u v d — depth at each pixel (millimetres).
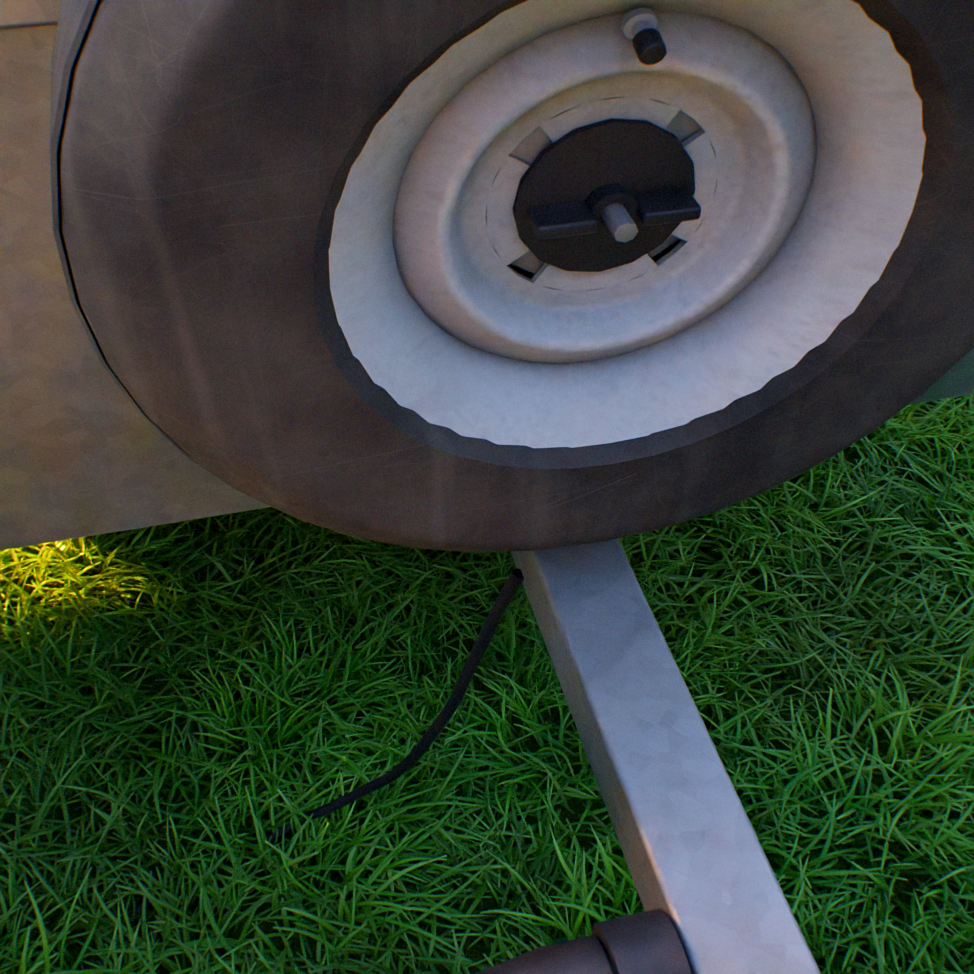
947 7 453
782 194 551
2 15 512
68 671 1183
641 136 525
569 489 633
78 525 793
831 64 494
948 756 1105
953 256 561
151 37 399
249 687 1131
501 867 1044
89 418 720
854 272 577
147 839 1050
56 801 1080
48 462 741
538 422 612
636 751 643
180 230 449
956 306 588
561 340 595
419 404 575
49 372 685
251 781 1081
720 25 486
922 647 1196
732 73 494
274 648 1206
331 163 445
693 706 664
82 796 1074
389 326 546
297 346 511
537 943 998
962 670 1180
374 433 565
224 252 463
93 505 781
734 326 614
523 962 567
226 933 1004
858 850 1060
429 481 601
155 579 1251
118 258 459
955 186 528
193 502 801
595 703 666
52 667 1166
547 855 1053
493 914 1024
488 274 573
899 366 615
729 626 1211
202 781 1110
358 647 1189
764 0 455
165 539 1291
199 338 492
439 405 582
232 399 524
